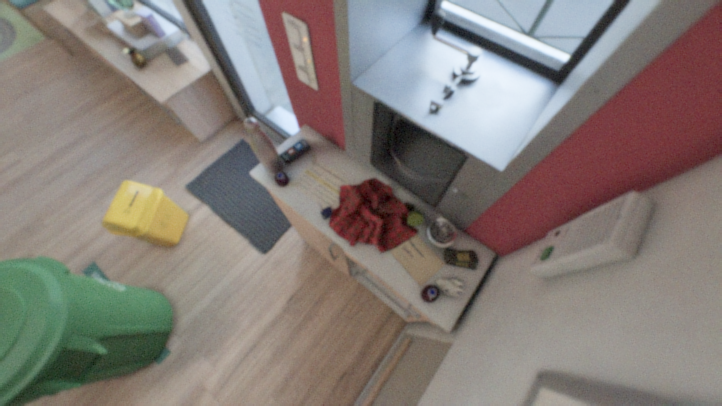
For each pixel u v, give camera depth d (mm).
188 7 1424
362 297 1719
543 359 389
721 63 287
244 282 1751
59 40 2523
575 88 429
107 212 1435
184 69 1901
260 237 1874
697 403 206
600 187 478
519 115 669
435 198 920
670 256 312
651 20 295
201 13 1410
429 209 942
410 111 671
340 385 1519
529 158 525
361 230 897
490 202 700
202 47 1721
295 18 662
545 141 478
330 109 880
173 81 1851
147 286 1734
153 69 1898
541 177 543
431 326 1111
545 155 498
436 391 647
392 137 960
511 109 677
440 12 656
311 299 1711
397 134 1015
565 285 460
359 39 632
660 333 265
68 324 1002
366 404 1164
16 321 960
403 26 756
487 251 881
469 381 538
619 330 309
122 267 1783
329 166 1013
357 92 724
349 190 966
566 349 362
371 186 962
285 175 957
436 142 1001
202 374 1535
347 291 1734
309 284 1750
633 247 363
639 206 389
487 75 728
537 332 444
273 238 1869
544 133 468
